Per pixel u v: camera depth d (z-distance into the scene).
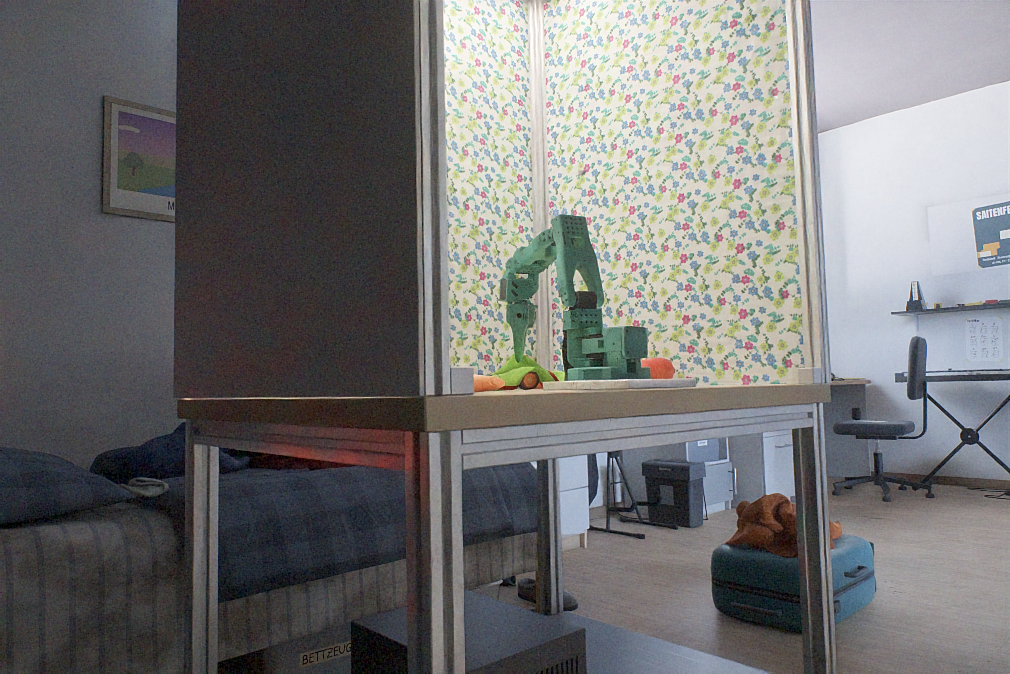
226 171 0.983
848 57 4.306
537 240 1.068
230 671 1.896
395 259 0.658
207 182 1.039
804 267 1.208
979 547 3.073
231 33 0.985
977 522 3.597
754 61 1.320
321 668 1.818
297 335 0.804
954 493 4.505
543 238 1.062
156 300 2.432
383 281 0.672
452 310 1.524
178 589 1.502
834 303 5.468
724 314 1.351
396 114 0.664
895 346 5.142
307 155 0.799
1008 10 3.795
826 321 1.205
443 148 0.660
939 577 2.628
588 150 1.623
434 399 0.633
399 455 0.674
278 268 0.847
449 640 0.645
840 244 5.449
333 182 0.752
